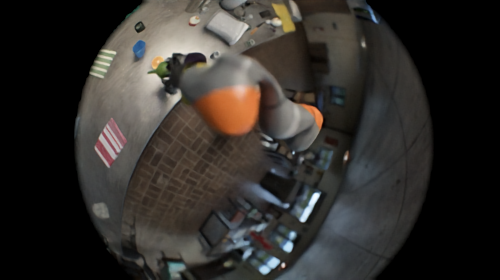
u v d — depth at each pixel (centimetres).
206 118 19.8
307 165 556.4
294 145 46.8
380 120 136.1
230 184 242.1
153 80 33.9
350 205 182.6
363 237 60.5
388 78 70.0
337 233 156.4
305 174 544.3
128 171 33.0
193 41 39.1
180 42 34.1
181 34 31.3
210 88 15.9
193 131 146.2
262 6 50.9
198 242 209.0
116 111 21.7
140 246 68.5
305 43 311.6
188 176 157.9
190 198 169.2
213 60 54.3
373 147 162.8
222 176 216.5
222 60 15.2
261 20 60.8
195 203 180.2
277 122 28.1
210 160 184.1
